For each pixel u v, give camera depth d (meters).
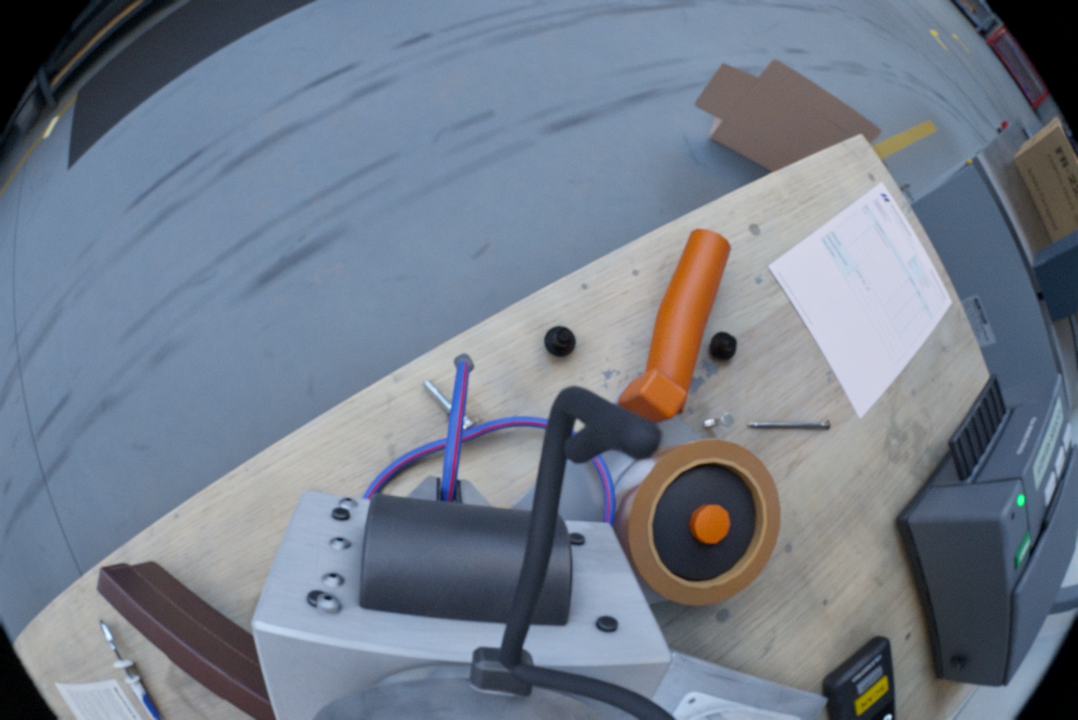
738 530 0.337
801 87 1.121
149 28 1.301
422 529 0.142
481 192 1.359
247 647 0.295
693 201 1.445
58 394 1.087
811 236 0.436
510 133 1.399
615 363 0.391
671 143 1.469
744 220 0.427
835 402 0.414
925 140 1.730
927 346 0.444
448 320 1.296
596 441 0.067
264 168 1.287
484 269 1.327
